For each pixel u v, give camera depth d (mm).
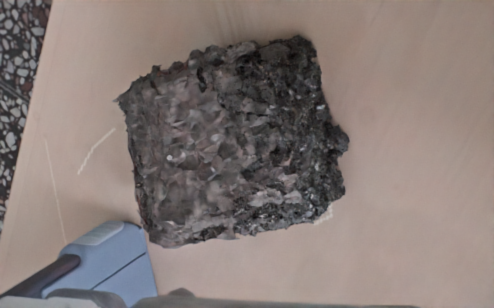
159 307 61
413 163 291
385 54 283
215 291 354
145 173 314
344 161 304
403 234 302
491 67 267
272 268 335
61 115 365
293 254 328
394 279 309
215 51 283
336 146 296
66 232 387
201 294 358
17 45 1448
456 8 267
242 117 282
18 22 1430
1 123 1528
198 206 303
